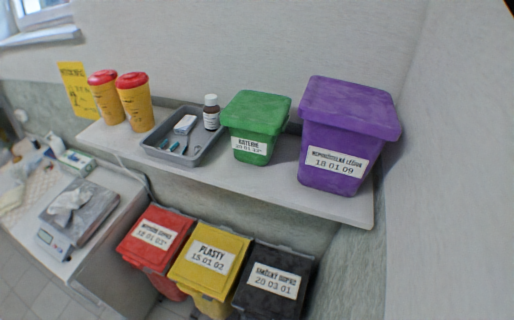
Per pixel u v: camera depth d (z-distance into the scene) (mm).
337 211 510
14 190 1070
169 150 628
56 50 840
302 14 496
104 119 735
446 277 201
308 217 938
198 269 957
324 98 459
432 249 248
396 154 475
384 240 419
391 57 480
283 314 827
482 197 179
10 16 956
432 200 282
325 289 793
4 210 976
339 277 664
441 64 312
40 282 1552
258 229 1118
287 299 870
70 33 706
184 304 1569
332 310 607
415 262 279
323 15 481
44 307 1411
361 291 448
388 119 411
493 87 178
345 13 460
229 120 517
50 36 746
